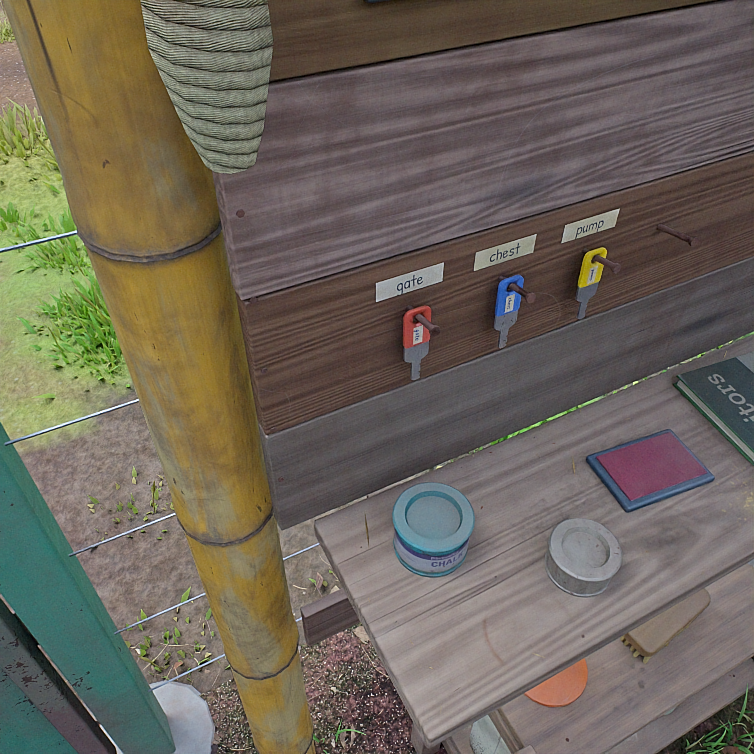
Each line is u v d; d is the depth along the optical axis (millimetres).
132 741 1240
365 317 533
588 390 776
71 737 1131
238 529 666
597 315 689
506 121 477
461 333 602
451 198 498
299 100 396
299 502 647
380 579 629
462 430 703
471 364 638
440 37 413
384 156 447
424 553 605
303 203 441
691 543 659
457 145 470
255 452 632
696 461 717
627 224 616
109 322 2298
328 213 455
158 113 392
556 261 601
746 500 696
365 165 445
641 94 522
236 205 419
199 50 178
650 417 778
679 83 534
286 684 965
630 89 514
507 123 478
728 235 709
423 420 659
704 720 1333
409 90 425
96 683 1065
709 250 710
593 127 520
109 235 432
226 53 181
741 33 532
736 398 778
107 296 484
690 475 703
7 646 909
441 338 593
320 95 400
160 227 432
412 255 515
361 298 518
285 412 558
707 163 616
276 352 512
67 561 885
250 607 780
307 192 437
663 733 1302
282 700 986
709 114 574
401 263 515
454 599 615
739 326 856
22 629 948
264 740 1081
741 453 740
